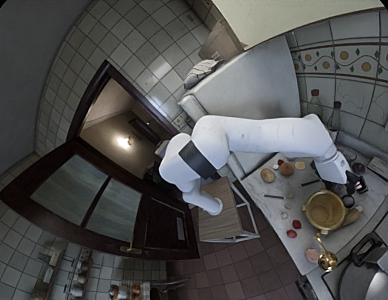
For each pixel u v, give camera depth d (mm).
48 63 289
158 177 2329
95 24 303
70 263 450
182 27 476
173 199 1625
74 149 700
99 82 574
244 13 118
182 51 585
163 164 228
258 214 1040
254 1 79
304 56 220
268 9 79
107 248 503
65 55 342
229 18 155
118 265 821
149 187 1361
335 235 154
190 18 439
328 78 191
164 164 225
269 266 628
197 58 631
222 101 344
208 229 585
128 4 286
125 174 1161
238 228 480
